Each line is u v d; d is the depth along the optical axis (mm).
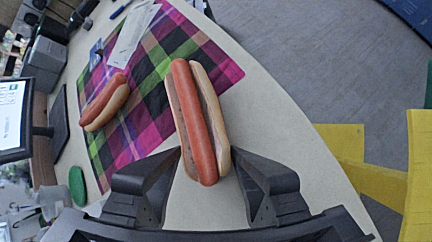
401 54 653
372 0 744
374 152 693
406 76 634
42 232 110
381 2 704
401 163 603
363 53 773
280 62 976
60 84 350
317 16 911
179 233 53
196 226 153
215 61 170
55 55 308
